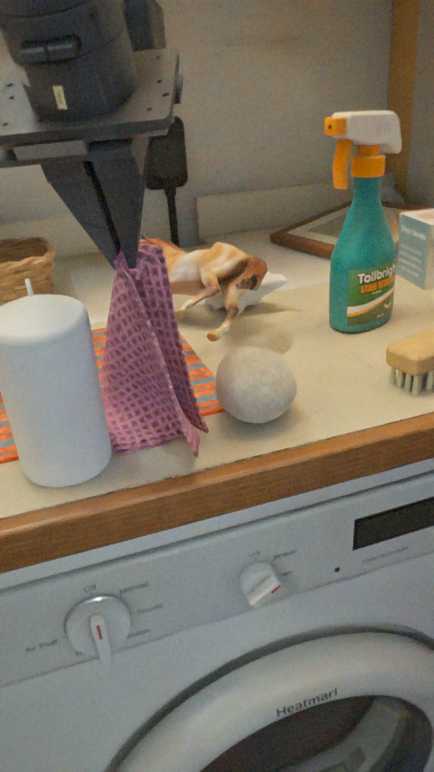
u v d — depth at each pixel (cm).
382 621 61.7
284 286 80.5
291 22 101.5
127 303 42.0
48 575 45.2
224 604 52.3
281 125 108.7
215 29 98.3
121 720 55.5
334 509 51.5
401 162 112.7
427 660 62.0
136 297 39.1
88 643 47.1
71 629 46.0
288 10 100.5
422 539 57.2
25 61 27.7
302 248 93.4
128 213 36.0
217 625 53.9
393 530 55.1
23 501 42.5
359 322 64.1
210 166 107.9
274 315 71.4
